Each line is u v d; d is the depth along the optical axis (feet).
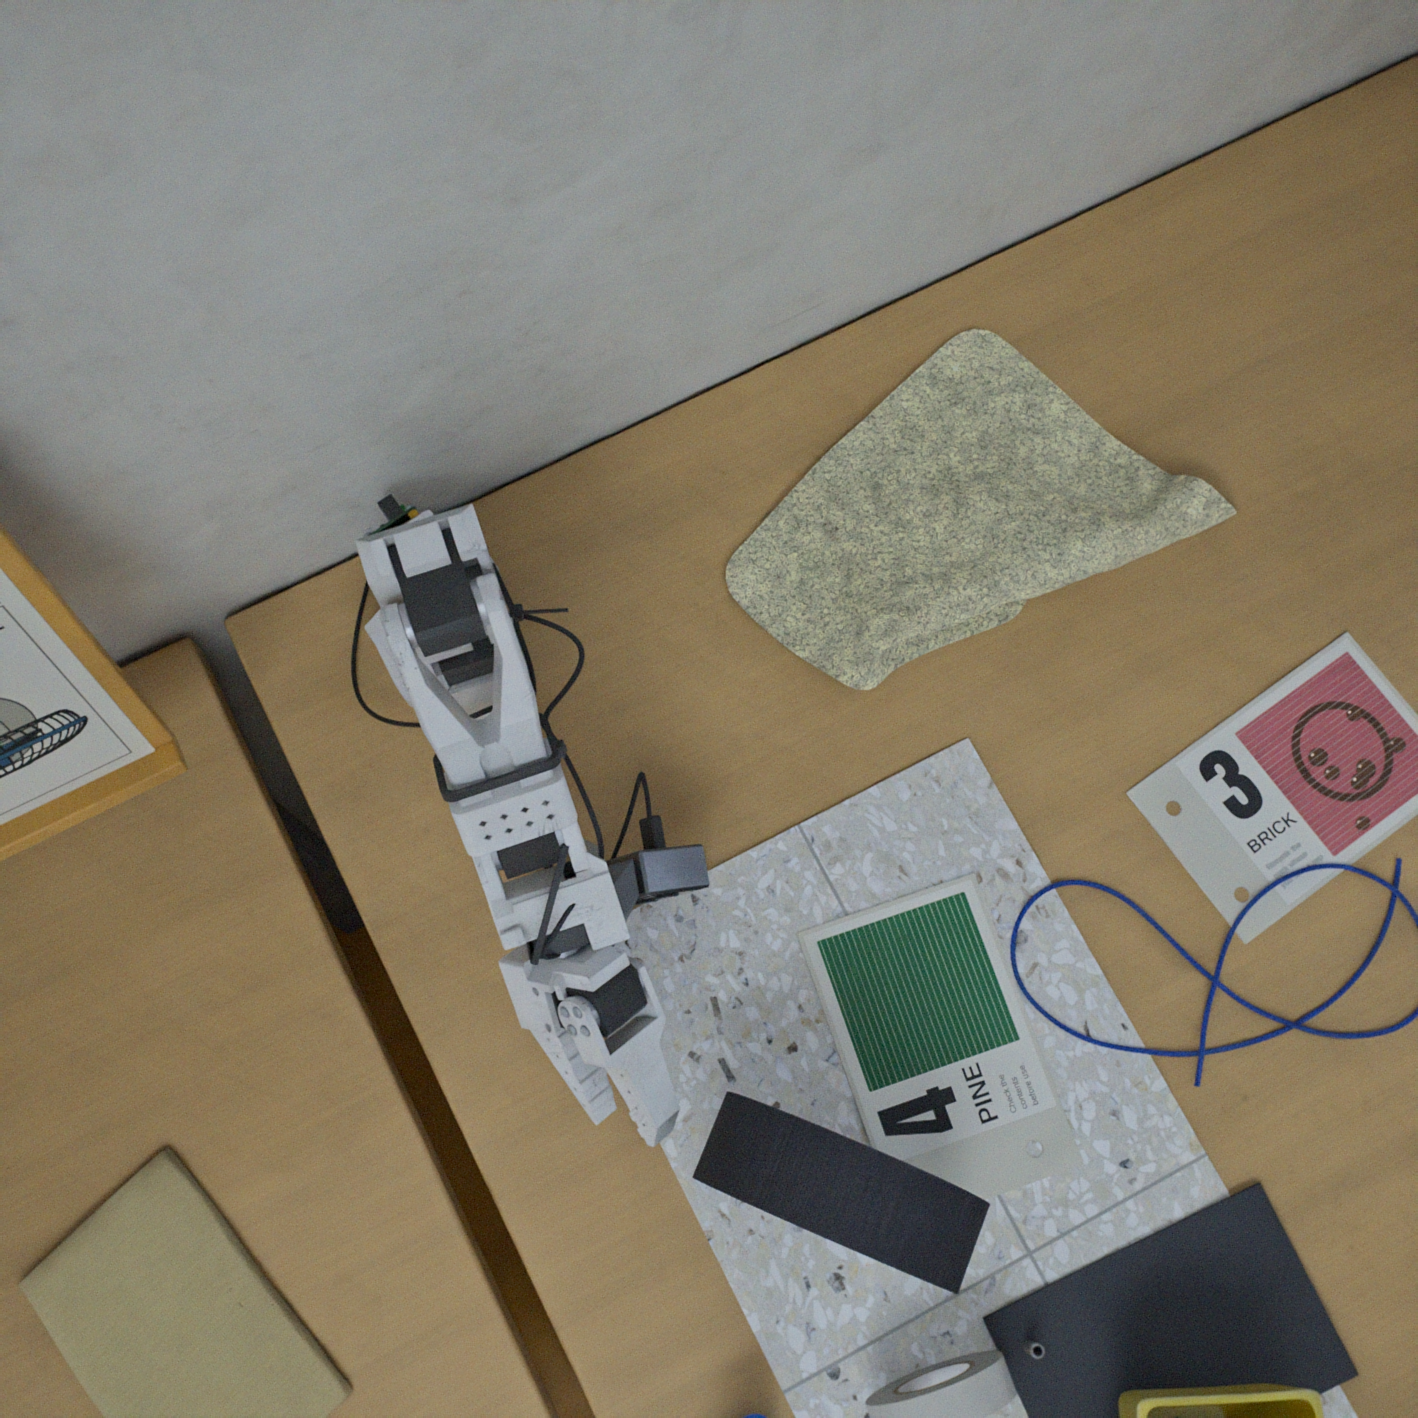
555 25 2.094
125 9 1.736
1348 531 3.254
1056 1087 2.973
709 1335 2.869
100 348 2.243
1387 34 3.397
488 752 2.486
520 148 2.294
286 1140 2.937
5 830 2.631
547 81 2.189
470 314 2.632
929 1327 2.869
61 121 1.835
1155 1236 2.899
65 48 1.744
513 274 2.586
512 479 3.284
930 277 3.384
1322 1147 2.963
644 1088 2.663
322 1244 2.895
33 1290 2.835
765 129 2.560
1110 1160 2.943
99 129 1.873
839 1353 2.856
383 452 2.914
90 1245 2.853
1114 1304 2.871
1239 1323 2.866
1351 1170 2.955
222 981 3.004
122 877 3.047
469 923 3.037
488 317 2.668
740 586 3.172
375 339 2.562
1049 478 3.240
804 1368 2.849
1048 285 3.376
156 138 1.931
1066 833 3.096
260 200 2.124
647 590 3.201
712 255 2.845
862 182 2.870
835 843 3.075
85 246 2.041
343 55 1.956
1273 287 3.383
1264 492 3.272
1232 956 3.045
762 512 3.244
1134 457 3.253
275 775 4.229
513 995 2.732
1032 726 3.146
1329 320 3.366
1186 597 3.215
